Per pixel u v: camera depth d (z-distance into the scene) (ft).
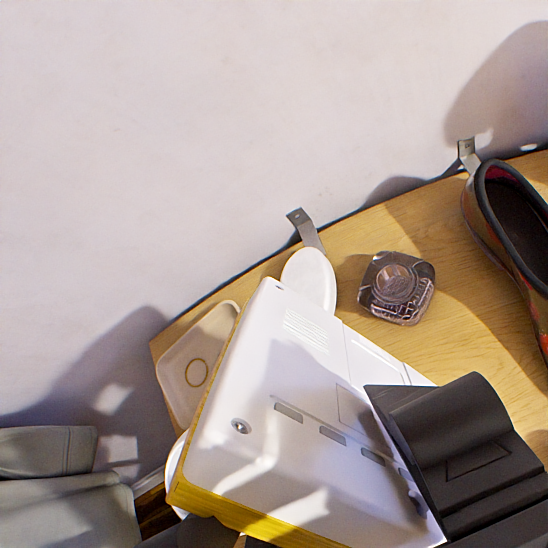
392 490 0.397
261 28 0.378
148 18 0.233
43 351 1.072
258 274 1.275
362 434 0.428
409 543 0.396
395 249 1.193
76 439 1.386
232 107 0.579
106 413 1.948
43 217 0.562
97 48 0.235
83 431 1.429
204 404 0.361
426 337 1.240
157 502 4.539
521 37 0.529
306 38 0.446
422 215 1.154
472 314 1.203
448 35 0.515
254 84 0.534
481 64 0.634
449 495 0.228
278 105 0.632
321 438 0.368
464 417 0.244
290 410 0.365
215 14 0.297
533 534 0.194
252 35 0.389
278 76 0.536
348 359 0.548
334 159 0.926
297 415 0.368
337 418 0.413
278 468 0.306
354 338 0.628
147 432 2.669
